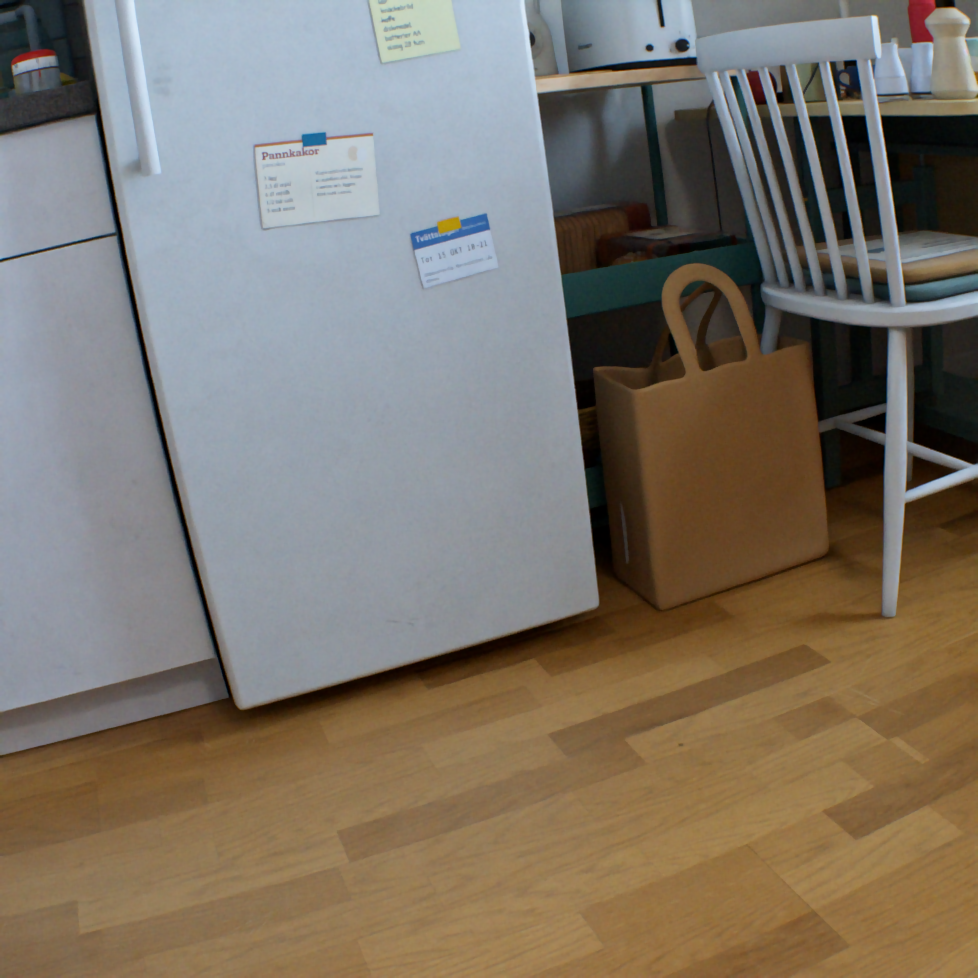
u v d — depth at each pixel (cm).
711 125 213.3
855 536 179.7
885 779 116.1
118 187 119.4
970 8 228.2
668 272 169.4
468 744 137.0
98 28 112.7
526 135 135.0
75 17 164.6
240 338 129.6
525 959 98.4
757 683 140.8
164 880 115.8
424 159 131.3
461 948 101.0
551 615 156.4
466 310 138.9
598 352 218.8
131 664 142.2
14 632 135.0
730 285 160.3
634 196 211.9
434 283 136.3
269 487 136.3
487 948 100.6
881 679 136.3
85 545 135.5
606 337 218.5
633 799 121.0
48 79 122.0
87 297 127.0
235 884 114.3
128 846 122.7
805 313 155.5
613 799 121.6
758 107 175.8
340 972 99.3
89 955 103.6
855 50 126.0
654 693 142.5
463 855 115.4
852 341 229.8
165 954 103.5
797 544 170.3
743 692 139.2
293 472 136.8
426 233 134.0
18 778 139.4
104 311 128.3
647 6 163.5
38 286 124.4
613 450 165.6
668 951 96.6
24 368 126.5
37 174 120.4
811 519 170.1
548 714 141.3
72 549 135.0
